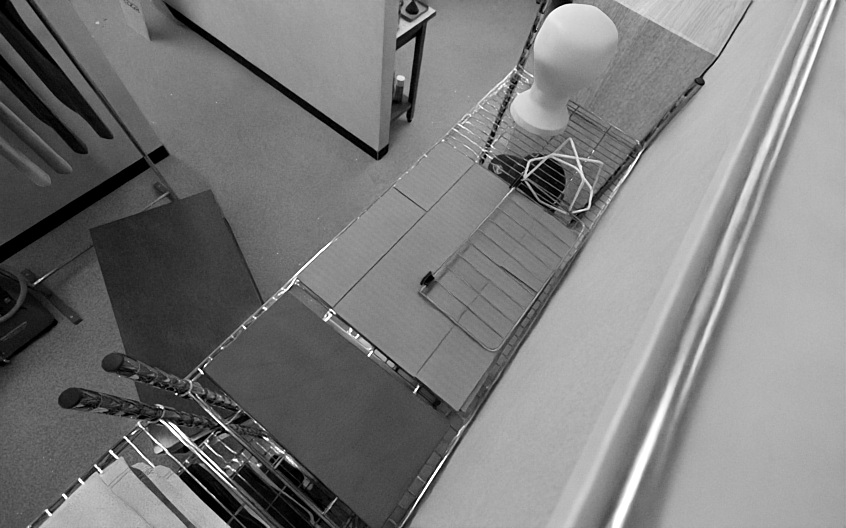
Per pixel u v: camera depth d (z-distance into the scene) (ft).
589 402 1.082
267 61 9.708
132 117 7.814
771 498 0.767
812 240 1.089
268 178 9.124
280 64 9.451
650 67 3.725
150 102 9.600
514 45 12.669
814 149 1.269
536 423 1.352
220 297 6.300
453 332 2.469
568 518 0.709
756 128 1.274
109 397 1.688
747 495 0.763
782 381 0.883
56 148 7.042
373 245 2.659
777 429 0.831
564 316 2.067
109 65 6.928
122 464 1.670
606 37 2.734
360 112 8.840
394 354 2.356
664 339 0.887
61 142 7.049
